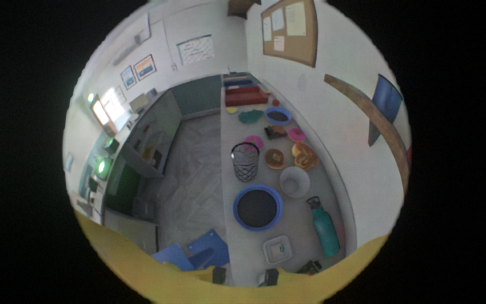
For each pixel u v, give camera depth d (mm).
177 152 1764
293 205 344
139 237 545
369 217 102
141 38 540
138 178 1287
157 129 1518
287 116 671
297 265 183
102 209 251
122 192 857
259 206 357
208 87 1881
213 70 1616
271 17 324
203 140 1879
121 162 660
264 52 762
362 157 195
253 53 1111
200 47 1192
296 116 619
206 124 2168
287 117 669
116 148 642
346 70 160
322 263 147
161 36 745
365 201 151
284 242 259
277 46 511
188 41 1034
